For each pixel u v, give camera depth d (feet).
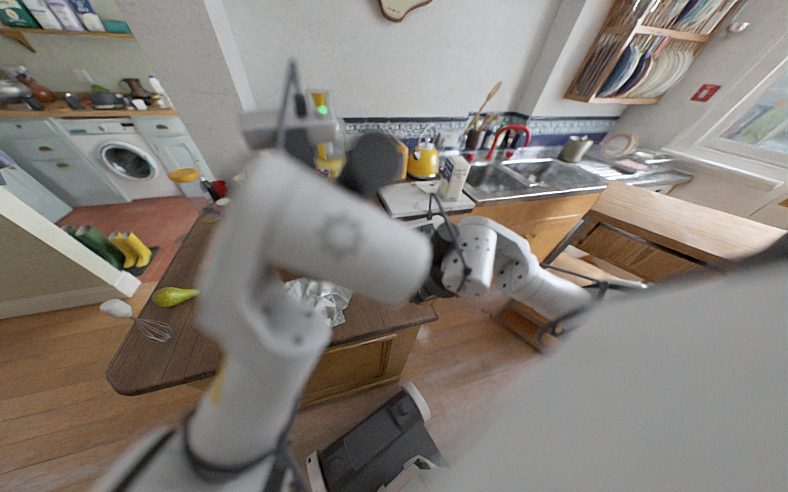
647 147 5.285
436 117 4.392
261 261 0.417
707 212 2.936
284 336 0.470
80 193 7.438
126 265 5.652
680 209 2.962
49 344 4.253
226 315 0.376
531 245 5.134
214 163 3.231
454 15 3.379
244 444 0.488
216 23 2.399
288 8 2.881
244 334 0.397
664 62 4.091
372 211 0.431
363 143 0.380
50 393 3.676
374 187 0.403
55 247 3.921
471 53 3.801
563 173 4.968
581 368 0.208
